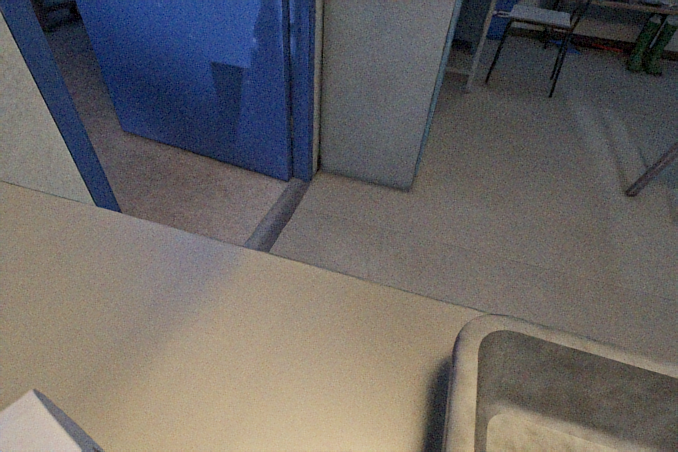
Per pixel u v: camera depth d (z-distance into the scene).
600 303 1.267
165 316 0.169
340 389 0.150
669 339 1.179
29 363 0.148
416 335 0.171
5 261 0.184
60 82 0.467
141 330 0.163
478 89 2.640
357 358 0.161
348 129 1.549
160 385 0.146
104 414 0.137
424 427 0.142
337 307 0.179
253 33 1.267
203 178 1.619
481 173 1.820
